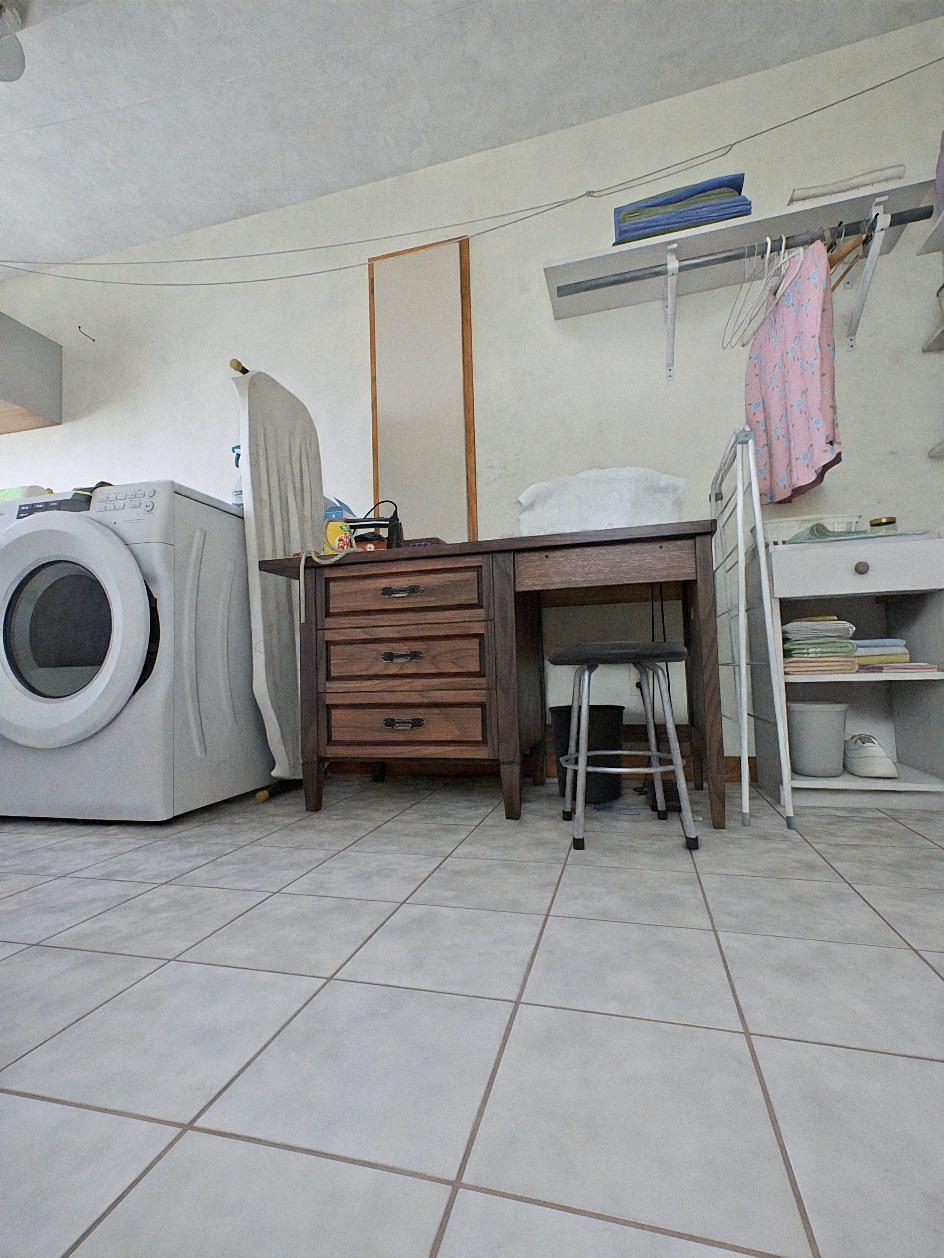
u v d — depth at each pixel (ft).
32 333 8.949
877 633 6.070
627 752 5.040
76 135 7.288
